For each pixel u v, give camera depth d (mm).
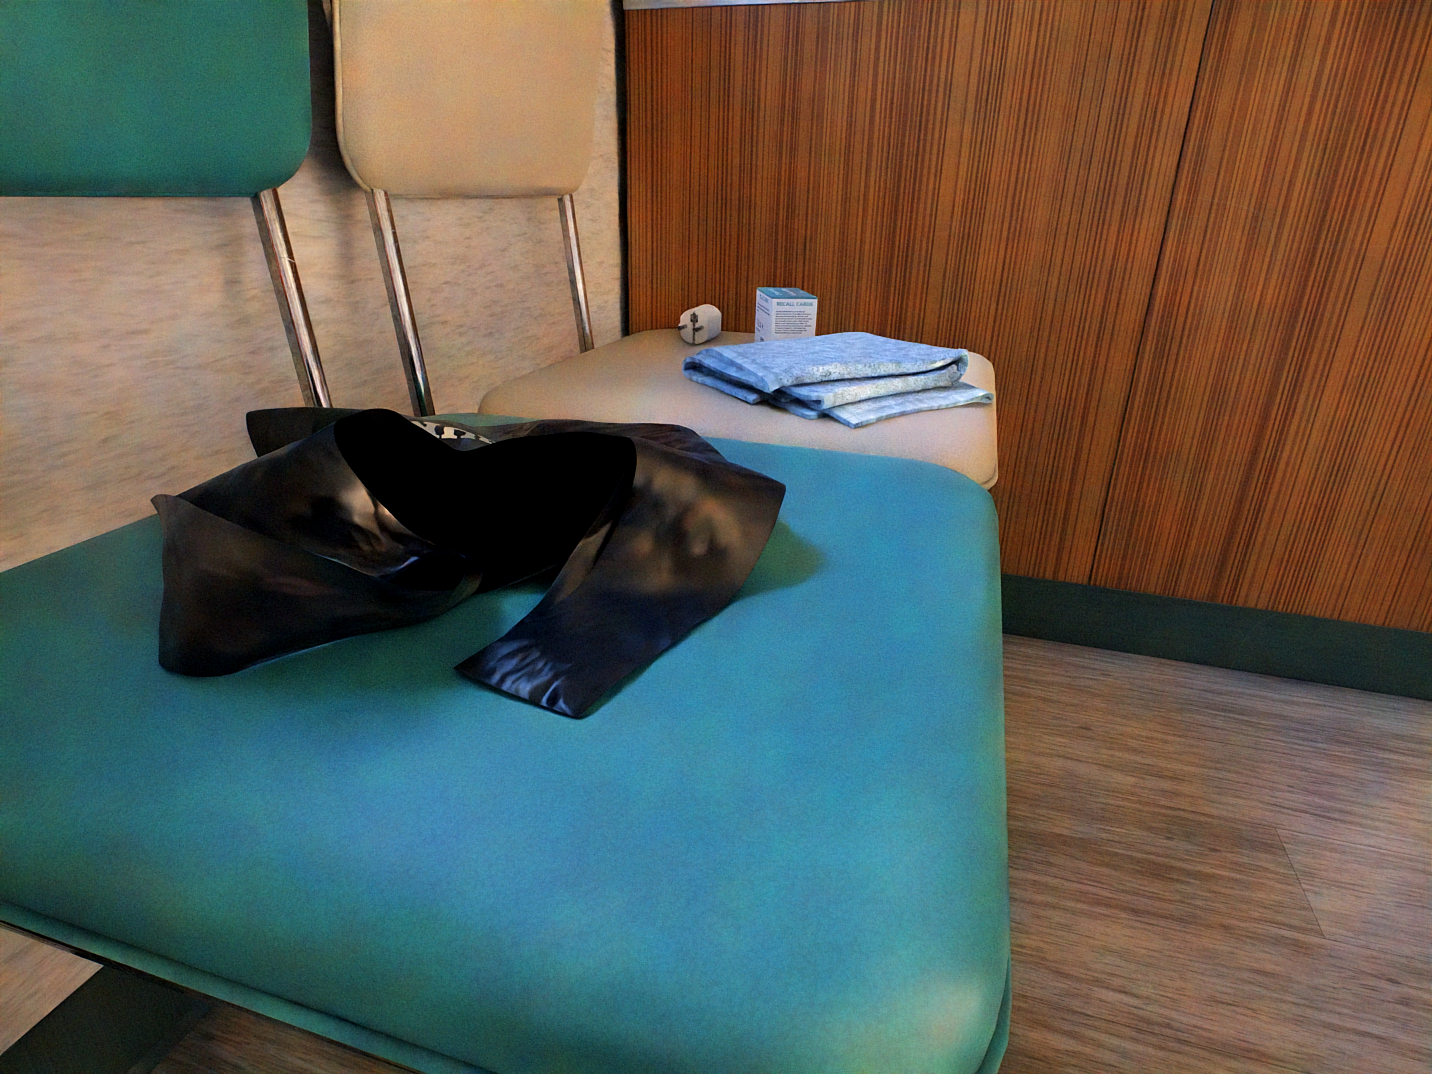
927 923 195
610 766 236
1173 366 1082
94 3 417
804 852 209
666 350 856
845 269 1161
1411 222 956
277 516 324
